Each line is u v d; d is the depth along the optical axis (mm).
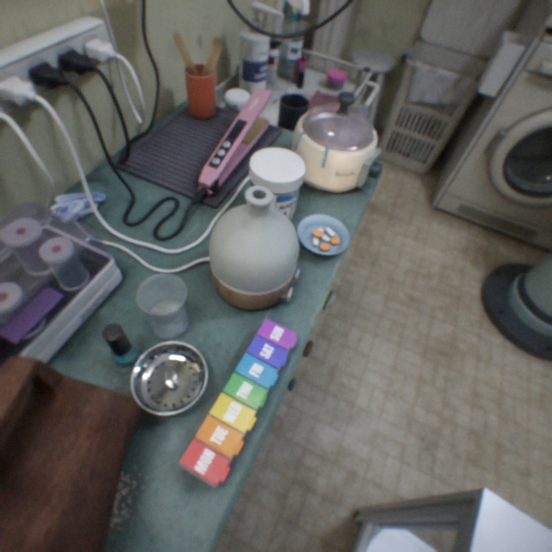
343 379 1270
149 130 663
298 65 944
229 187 593
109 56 472
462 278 1612
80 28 456
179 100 766
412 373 1308
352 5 1739
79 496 243
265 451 1103
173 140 662
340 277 1547
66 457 247
